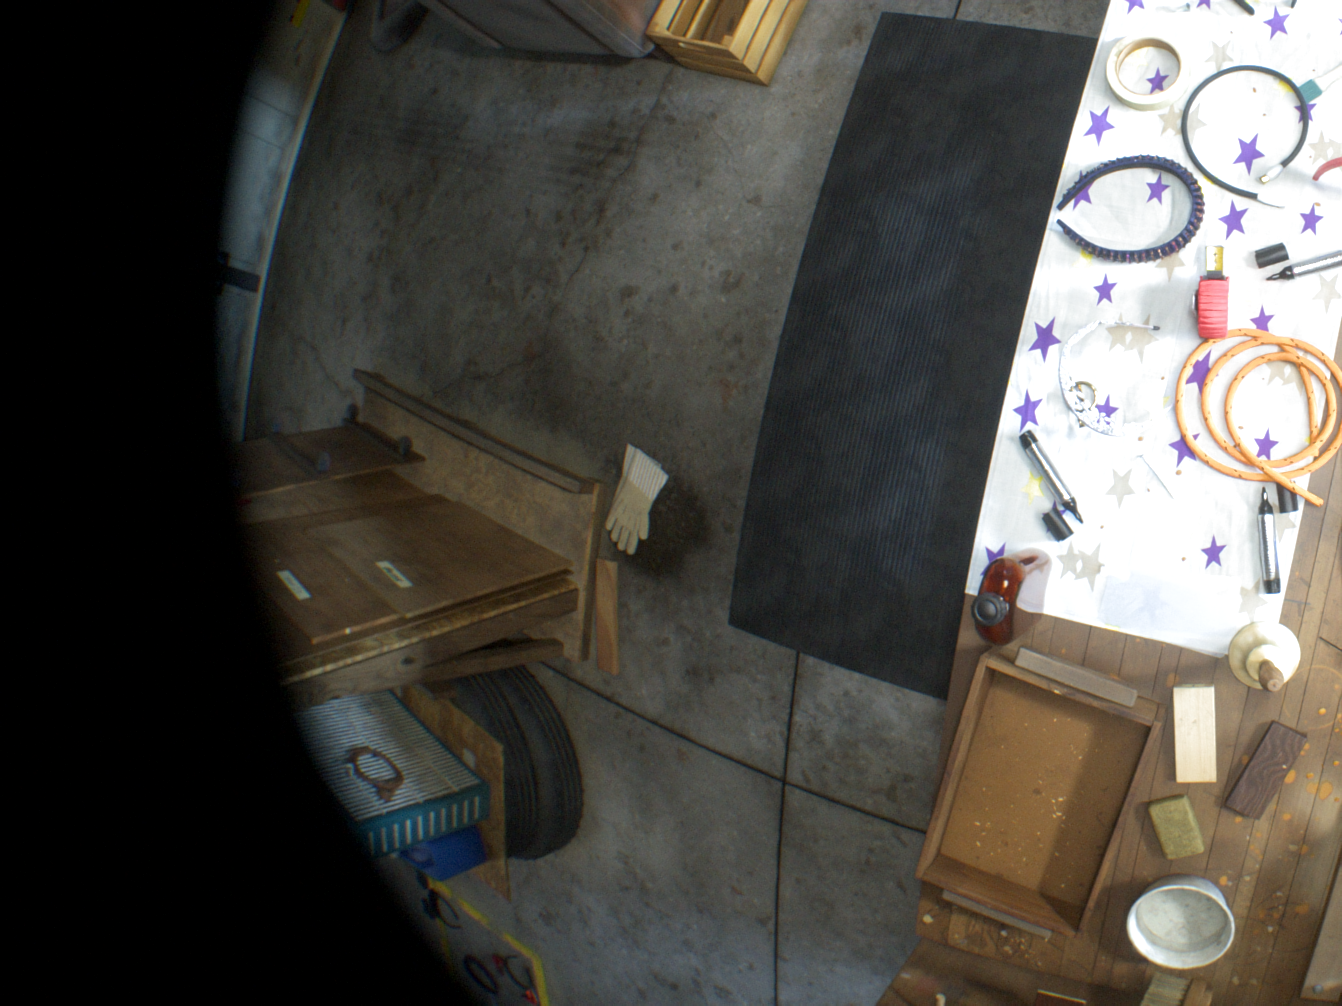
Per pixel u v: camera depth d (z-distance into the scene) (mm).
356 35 2150
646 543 1888
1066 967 957
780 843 1784
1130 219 1109
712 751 1813
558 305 1981
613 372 1954
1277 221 1110
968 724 941
